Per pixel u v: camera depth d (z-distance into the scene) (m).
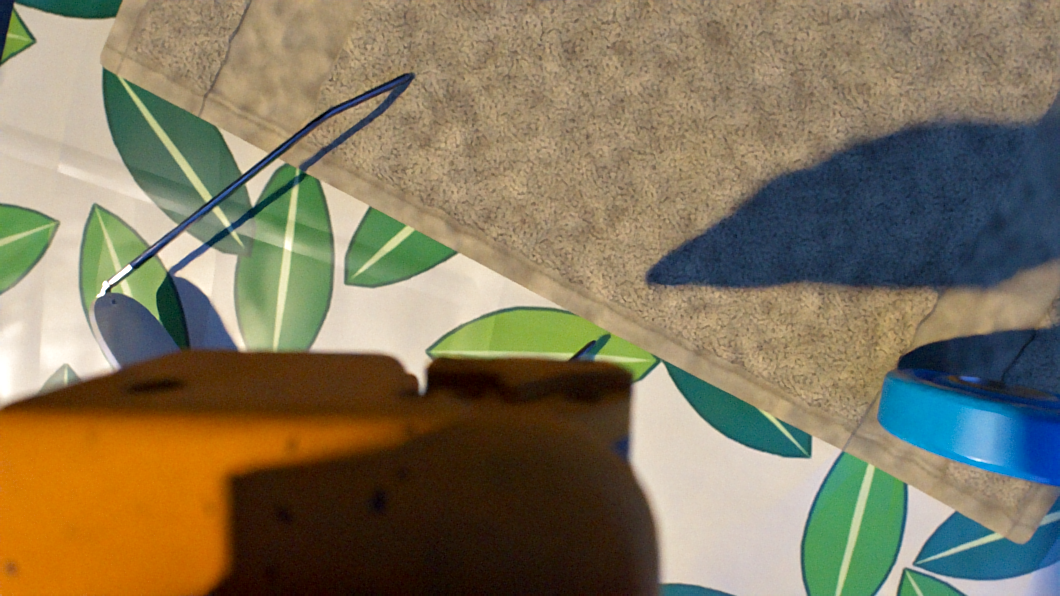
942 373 0.208
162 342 0.223
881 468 0.223
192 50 0.214
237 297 0.227
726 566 0.232
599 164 0.213
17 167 0.224
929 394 0.175
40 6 0.218
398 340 0.227
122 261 0.226
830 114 0.209
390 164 0.215
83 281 0.228
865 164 0.210
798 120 0.209
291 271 0.225
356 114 0.213
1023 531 0.224
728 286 0.216
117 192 0.224
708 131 0.211
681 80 0.209
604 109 0.211
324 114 0.195
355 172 0.216
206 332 0.228
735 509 0.230
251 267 0.225
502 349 0.226
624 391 0.051
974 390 0.177
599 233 0.215
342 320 0.227
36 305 0.229
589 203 0.214
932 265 0.213
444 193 0.215
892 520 0.229
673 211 0.214
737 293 0.216
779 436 0.226
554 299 0.218
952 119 0.209
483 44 0.210
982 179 0.210
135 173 0.223
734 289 0.216
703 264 0.215
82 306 0.229
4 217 0.226
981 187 0.210
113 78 0.219
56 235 0.226
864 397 0.219
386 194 0.216
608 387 0.052
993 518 0.224
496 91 0.211
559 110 0.211
